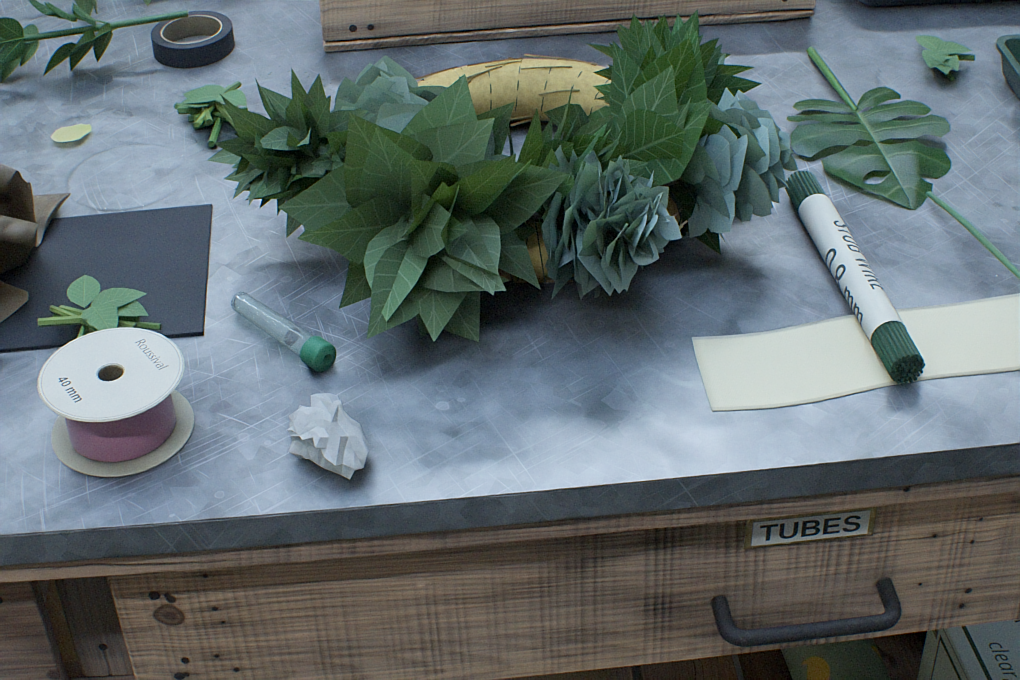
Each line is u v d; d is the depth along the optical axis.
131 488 0.984
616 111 1.157
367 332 1.037
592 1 1.401
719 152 1.099
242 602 1.035
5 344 1.092
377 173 1.037
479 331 1.096
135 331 1.032
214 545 0.975
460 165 1.061
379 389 1.051
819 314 1.101
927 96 1.326
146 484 0.986
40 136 1.313
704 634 1.097
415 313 1.053
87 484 0.987
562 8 1.402
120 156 1.283
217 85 1.326
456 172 1.049
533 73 1.275
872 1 1.443
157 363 1.006
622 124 1.135
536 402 1.038
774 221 1.188
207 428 1.025
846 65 1.368
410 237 1.055
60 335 1.099
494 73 1.274
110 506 0.971
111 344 1.022
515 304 1.118
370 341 1.090
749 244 1.166
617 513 0.993
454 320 1.083
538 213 1.087
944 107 1.312
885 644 1.770
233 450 1.009
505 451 1.003
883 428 1.009
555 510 0.986
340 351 1.083
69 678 1.113
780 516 1.036
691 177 1.108
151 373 0.998
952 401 1.027
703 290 1.125
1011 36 1.340
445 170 1.036
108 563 0.981
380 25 1.394
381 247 1.056
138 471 0.993
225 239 1.188
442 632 1.069
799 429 1.011
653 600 1.072
